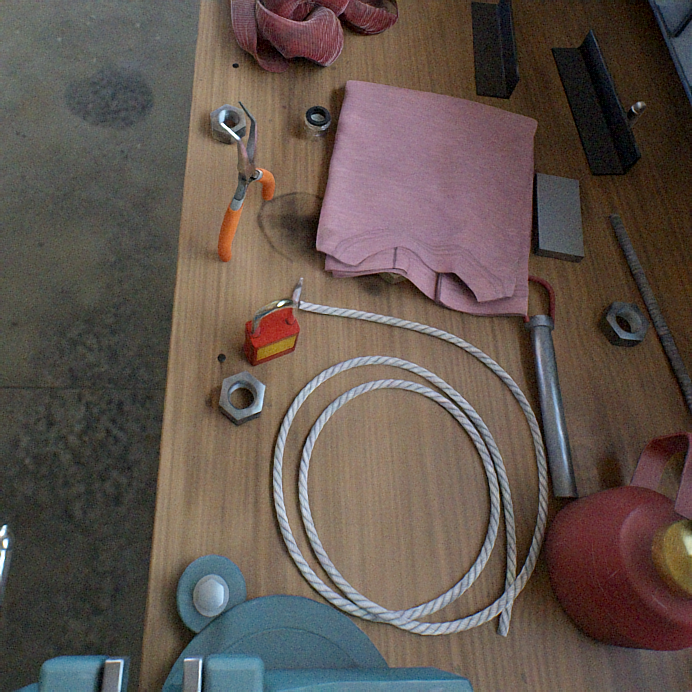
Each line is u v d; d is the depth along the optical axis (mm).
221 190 599
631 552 391
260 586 443
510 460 496
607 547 402
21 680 1096
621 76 707
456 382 523
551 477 485
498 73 692
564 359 539
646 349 549
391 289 561
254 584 443
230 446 487
